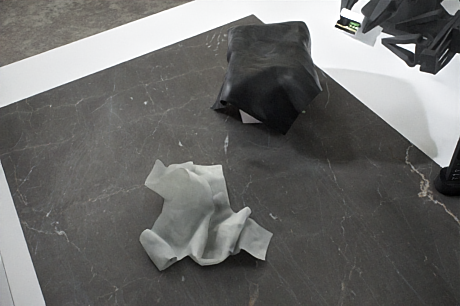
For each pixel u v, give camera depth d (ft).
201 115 3.085
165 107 3.161
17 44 8.824
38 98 3.305
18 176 2.803
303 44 2.884
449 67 3.289
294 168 2.723
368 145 2.815
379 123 2.939
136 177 2.744
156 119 3.083
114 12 9.435
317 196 2.574
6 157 2.919
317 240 2.383
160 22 3.916
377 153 2.767
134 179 2.735
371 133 2.883
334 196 2.568
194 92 3.253
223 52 3.562
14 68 3.579
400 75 3.259
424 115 2.971
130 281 2.284
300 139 2.882
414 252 2.305
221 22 3.863
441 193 2.532
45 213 2.600
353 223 2.441
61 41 8.809
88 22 9.226
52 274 2.335
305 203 2.546
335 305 2.142
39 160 2.885
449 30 2.289
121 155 2.875
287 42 2.909
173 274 2.297
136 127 3.041
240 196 2.605
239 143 2.888
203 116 3.077
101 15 9.382
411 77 3.237
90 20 9.274
